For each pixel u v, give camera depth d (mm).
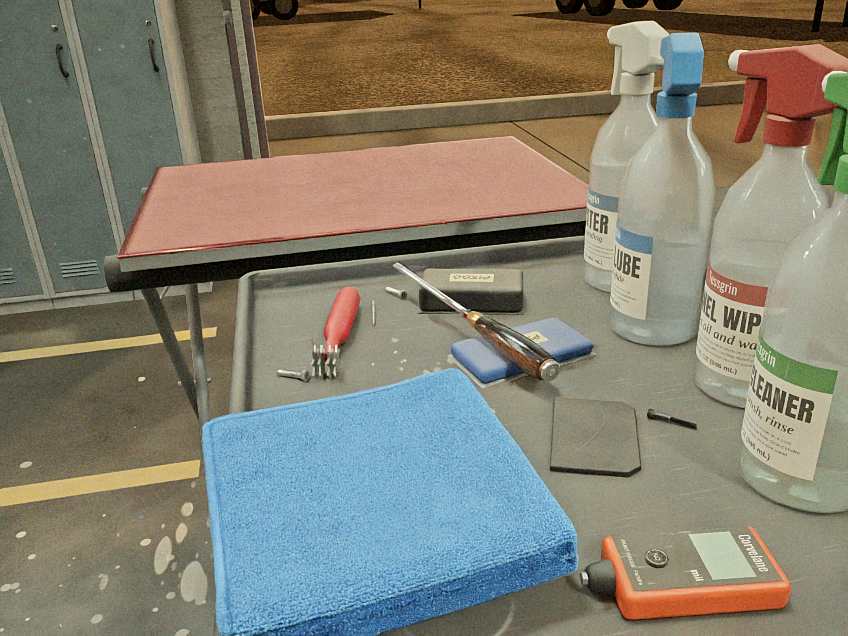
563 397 659
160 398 2296
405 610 406
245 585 403
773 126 557
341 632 396
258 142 3159
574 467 561
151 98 2671
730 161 4540
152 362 2508
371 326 800
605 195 808
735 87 6161
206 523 1774
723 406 636
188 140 2868
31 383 2411
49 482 1939
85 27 2535
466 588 411
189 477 1935
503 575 413
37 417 2225
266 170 1491
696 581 433
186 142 2801
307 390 686
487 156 1526
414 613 405
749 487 540
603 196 810
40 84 2582
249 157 3276
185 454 2028
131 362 2513
